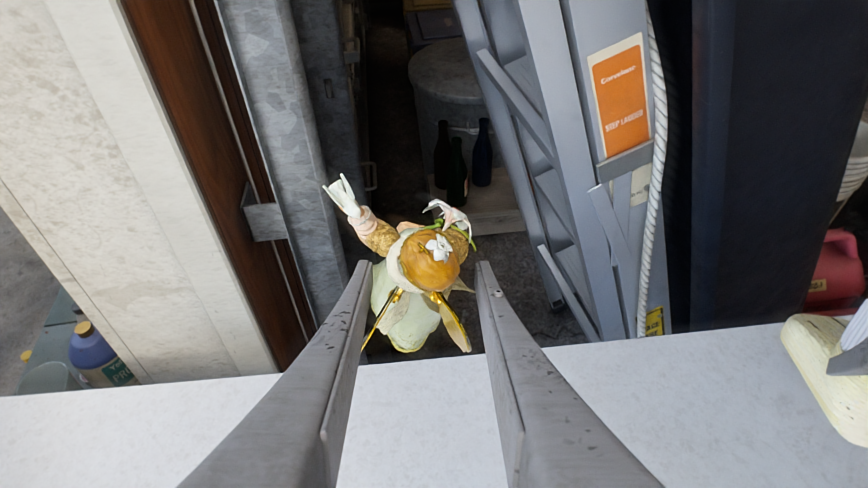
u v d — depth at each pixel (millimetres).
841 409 300
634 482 81
